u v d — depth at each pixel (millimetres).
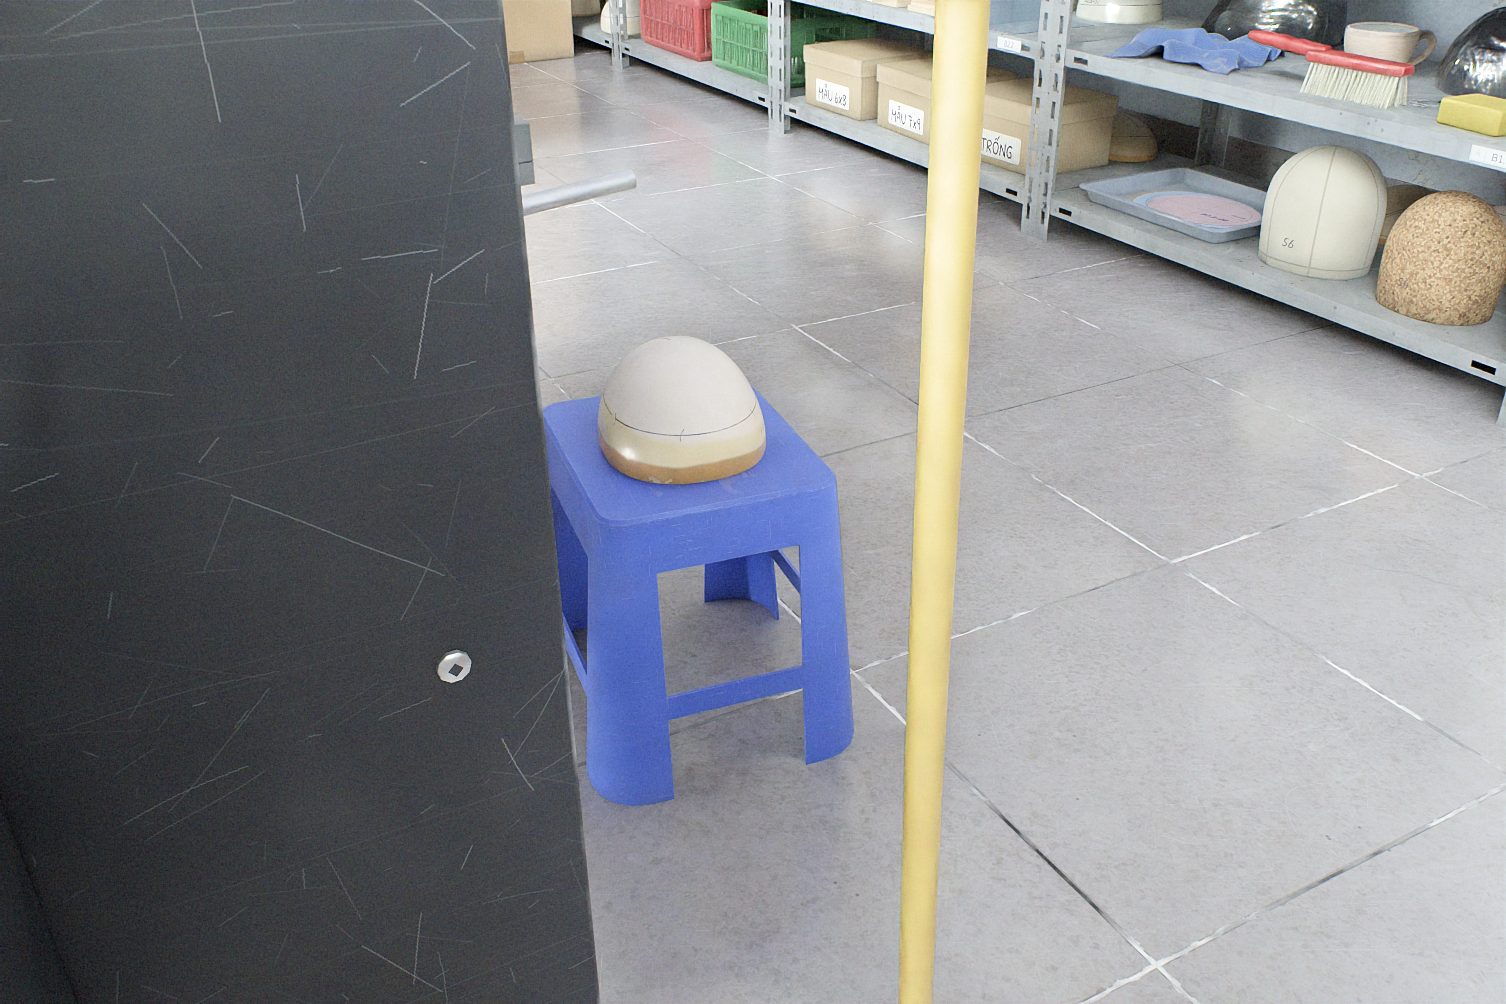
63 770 286
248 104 248
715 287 2302
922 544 350
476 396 296
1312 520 1556
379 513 297
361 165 262
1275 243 2092
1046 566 1469
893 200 2780
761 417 1109
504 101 271
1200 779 1152
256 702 302
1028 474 1668
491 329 291
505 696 335
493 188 278
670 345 1090
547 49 4246
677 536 1038
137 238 248
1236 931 999
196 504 275
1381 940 990
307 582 295
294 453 281
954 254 306
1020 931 1001
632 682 1077
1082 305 2207
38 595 267
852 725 1205
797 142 3243
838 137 3286
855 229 2599
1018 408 1843
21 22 225
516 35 4175
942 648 367
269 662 299
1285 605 1395
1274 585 1430
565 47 4273
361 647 309
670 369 1067
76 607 272
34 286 243
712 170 3011
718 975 966
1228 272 2140
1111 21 2594
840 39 3607
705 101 3681
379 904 344
